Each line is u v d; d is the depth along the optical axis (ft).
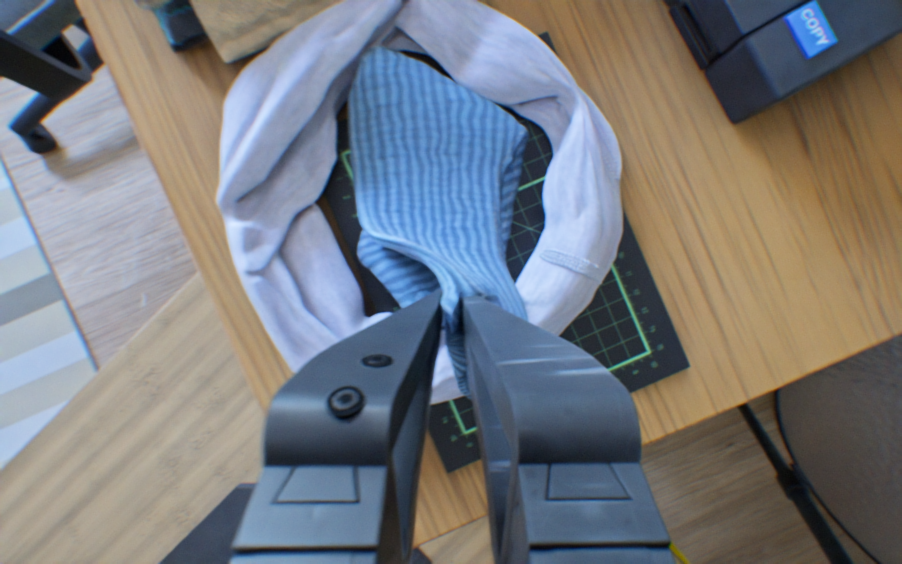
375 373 0.268
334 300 0.684
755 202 0.751
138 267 3.147
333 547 0.200
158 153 0.738
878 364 2.398
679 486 3.219
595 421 0.232
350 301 0.692
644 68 0.745
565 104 0.696
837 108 0.750
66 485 1.123
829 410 2.777
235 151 0.665
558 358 0.286
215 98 0.738
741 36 0.639
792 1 0.632
